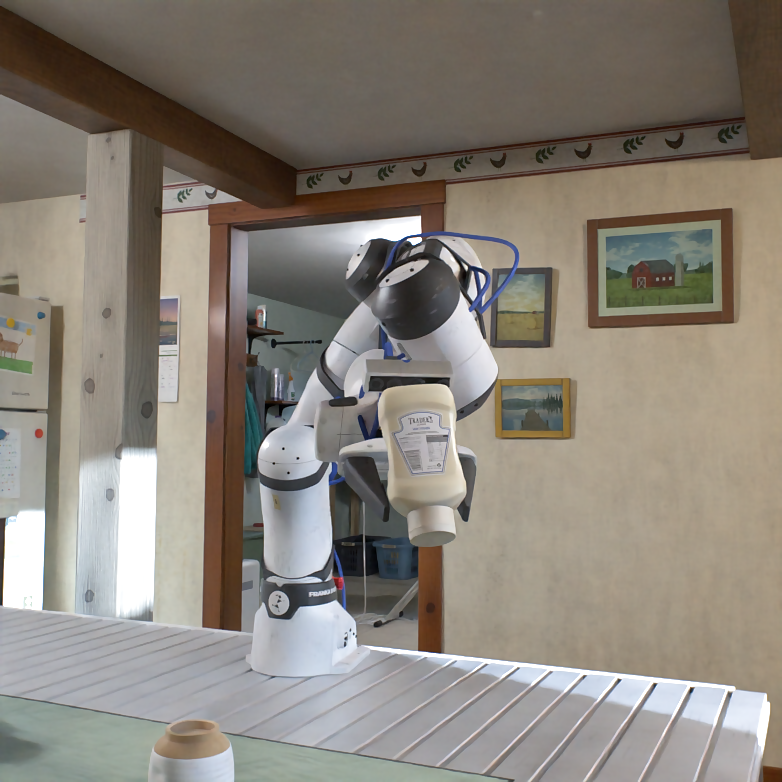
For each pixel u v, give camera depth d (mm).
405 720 1244
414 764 1056
